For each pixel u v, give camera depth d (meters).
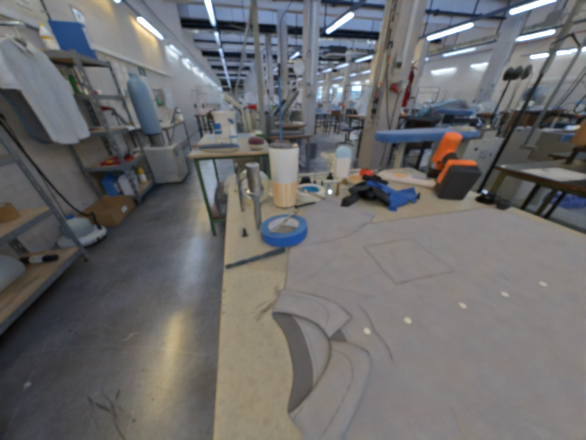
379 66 2.709
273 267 0.417
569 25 1.938
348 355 0.255
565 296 0.349
